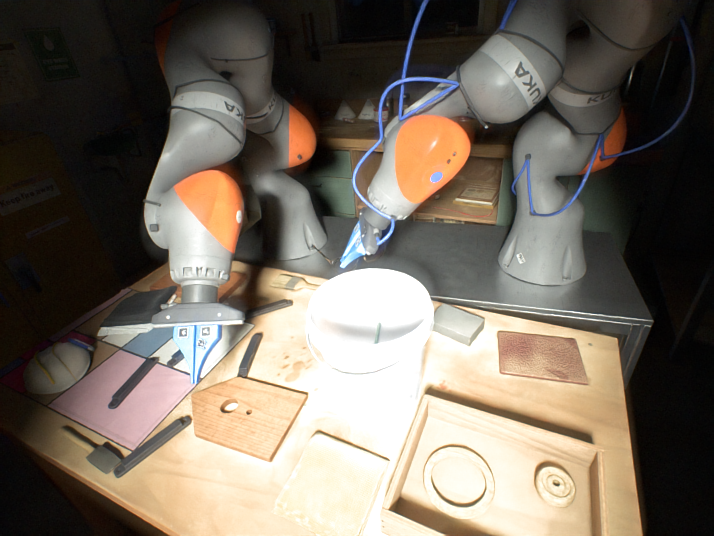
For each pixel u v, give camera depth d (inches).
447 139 25.33
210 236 25.64
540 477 21.40
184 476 24.04
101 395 30.07
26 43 81.64
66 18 87.42
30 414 29.10
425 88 96.63
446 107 28.27
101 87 96.37
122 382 31.02
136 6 101.03
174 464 24.77
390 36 97.40
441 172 26.62
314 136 46.61
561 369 28.33
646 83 78.53
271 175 47.74
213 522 21.65
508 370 28.64
